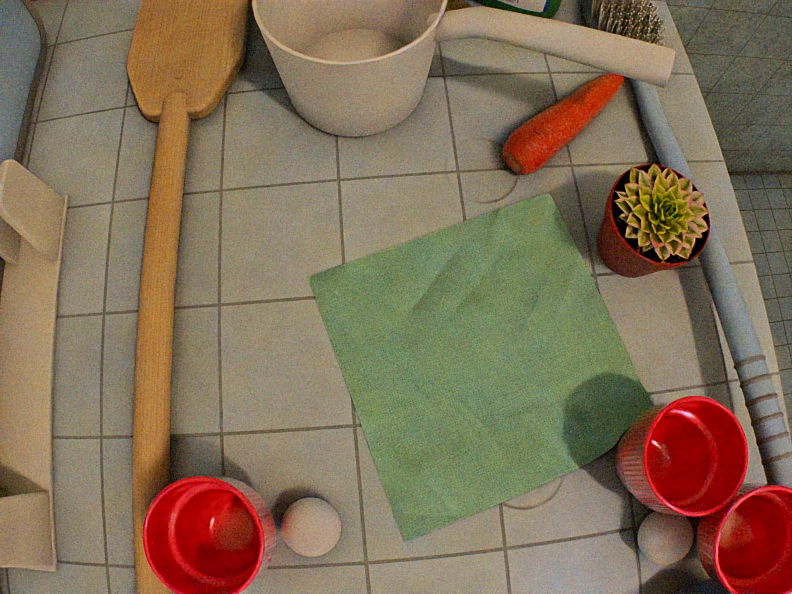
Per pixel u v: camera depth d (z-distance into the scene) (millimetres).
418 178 507
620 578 406
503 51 553
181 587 325
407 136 520
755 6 712
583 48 385
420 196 501
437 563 410
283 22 488
